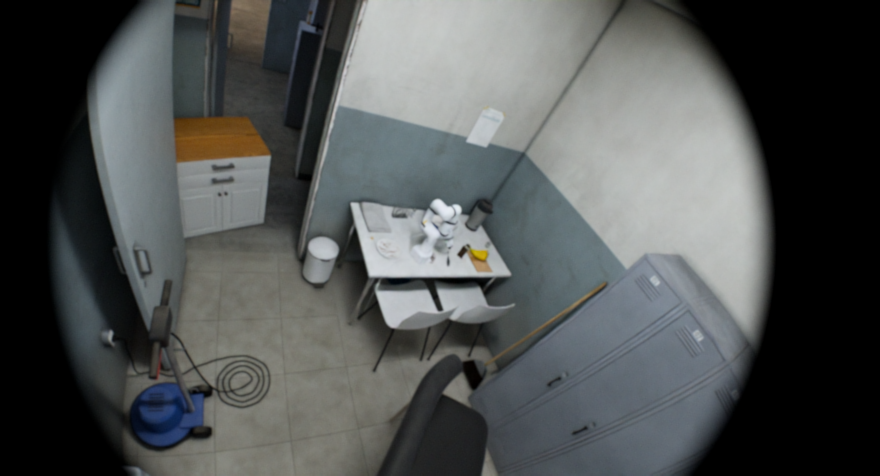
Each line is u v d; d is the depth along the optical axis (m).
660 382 1.321
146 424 1.461
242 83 4.844
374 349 2.558
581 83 2.234
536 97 2.334
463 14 1.752
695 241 1.573
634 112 1.888
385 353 2.571
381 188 2.556
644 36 1.794
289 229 3.102
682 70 1.604
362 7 1.579
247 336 2.232
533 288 2.583
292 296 2.606
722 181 1.449
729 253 1.414
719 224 1.464
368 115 2.065
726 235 1.430
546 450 1.842
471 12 1.754
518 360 2.108
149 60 1.115
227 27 3.091
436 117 2.225
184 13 2.176
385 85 1.949
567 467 1.698
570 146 2.322
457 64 1.977
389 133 2.210
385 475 1.231
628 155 1.929
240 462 1.687
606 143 2.066
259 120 4.262
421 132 2.281
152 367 0.945
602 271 2.068
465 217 3.080
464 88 2.119
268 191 3.359
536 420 1.934
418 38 1.790
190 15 2.205
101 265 1.401
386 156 2.344
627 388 1.457
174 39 2.287
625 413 1.449
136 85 1.028
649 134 1.807
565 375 1.759
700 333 1.193
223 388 1.926
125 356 1.722
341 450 1.953
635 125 1.885
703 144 1.532
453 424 1.841
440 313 2.041
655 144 1.775
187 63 2.462
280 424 1.923
